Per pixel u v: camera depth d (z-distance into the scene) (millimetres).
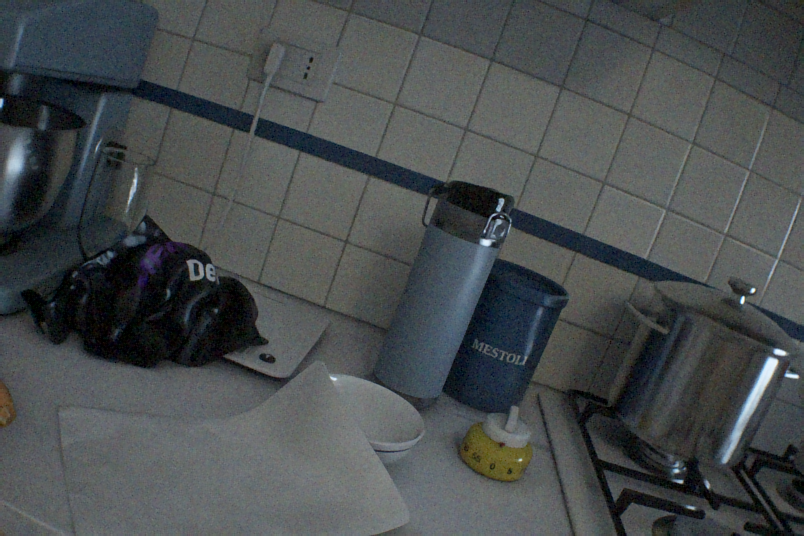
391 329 754
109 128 814
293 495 525
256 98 916
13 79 592
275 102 916
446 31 878
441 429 735
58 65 613
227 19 894
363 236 949
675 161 891
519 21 867
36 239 731
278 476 542
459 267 708
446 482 629
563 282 942
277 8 886
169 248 658
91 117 768
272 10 887
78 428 493
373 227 945
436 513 572
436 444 697
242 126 922
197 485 490
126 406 555
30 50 548
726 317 700
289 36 886
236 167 940
